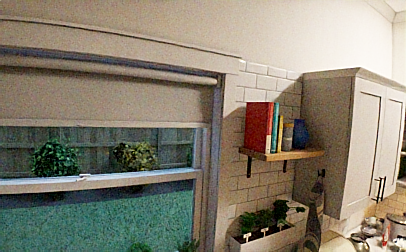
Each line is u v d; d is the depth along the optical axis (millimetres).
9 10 628
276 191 1296
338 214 1103
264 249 1146
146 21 859
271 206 1287
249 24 1105
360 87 1079
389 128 1344
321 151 1150
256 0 1115
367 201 1254
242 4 1075
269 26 1172
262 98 1179
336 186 1122
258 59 1152
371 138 1209
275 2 1181
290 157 1029
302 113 1326
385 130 1292
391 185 1466
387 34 1949
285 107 1271
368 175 1236
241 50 1094
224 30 1037
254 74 1137
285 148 1078
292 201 1380
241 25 1082
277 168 1282
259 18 1134
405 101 1460
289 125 1071
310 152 1102
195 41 969
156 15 876
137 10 838
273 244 1177
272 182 1273
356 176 1155
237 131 1116
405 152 1730
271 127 993
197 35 971
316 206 1115
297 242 1458
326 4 1412
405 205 1876
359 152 1146
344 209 1110
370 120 1183
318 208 1122
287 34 1243
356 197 1184
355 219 1895
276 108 995
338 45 1509
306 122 1300
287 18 1235
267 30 1167
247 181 1177
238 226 1176
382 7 1798
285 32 1234
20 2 642
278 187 1301
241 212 1176
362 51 1694
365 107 1139
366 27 1714
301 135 1154
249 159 1162
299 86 1316
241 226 1142
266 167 1237
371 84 1143
